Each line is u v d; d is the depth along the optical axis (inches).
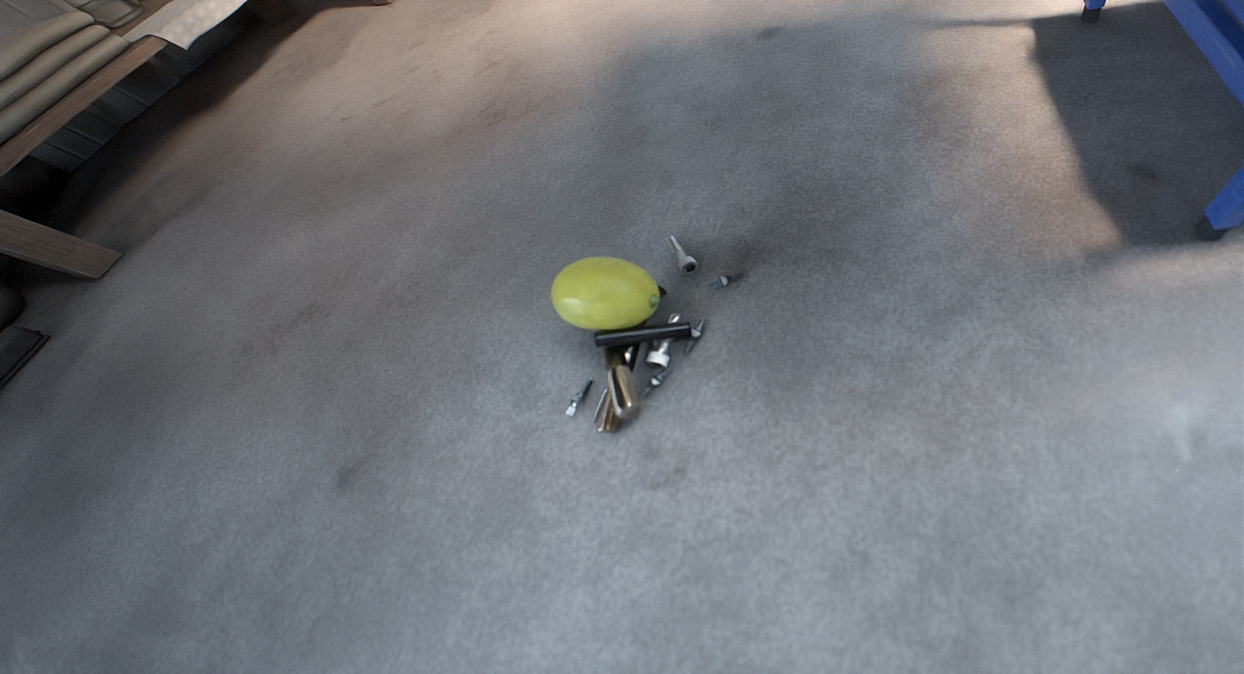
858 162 20.17
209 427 17.80
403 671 12.44
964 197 18.36
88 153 33.72
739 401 15.26
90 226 27.94
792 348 15.99
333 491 15.57
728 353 16.23
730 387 15.56
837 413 14.61
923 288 16.50
